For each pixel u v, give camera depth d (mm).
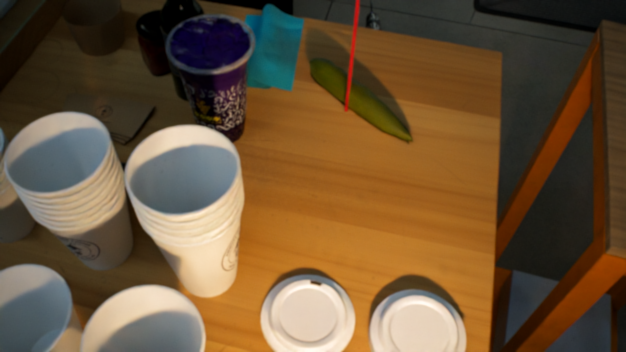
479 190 663
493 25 2299
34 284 490
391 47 816
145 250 608
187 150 497
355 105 710
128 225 572
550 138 1027
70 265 595
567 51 2211
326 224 632
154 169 491
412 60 800
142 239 616
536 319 808
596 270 647
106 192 495
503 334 1255
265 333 548
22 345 517
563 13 2348
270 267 598
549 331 791
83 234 511
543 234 1690
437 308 548
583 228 1704
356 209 645
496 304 1389
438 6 2368
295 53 802
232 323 559
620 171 671
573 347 1217
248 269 596
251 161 685
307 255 608
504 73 2123
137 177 469
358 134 714
